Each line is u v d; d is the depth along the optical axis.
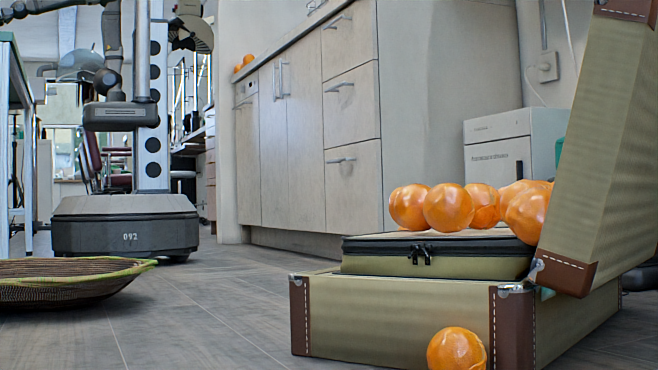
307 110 2.548
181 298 1.526
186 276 1.996
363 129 2.082
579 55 1.955
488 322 0.766
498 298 0.758
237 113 3.549
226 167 3.596
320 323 0.910
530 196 0.748
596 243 0.702
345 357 0.885
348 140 2.191
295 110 2.676
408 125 2.048
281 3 3.755
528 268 0.787
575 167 0.709
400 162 2.031
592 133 0.698
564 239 0.715
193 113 6.111
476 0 2.169
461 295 0.788
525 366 0.745
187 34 4.625
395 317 0.841
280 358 0.917
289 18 3.770
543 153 1.745
